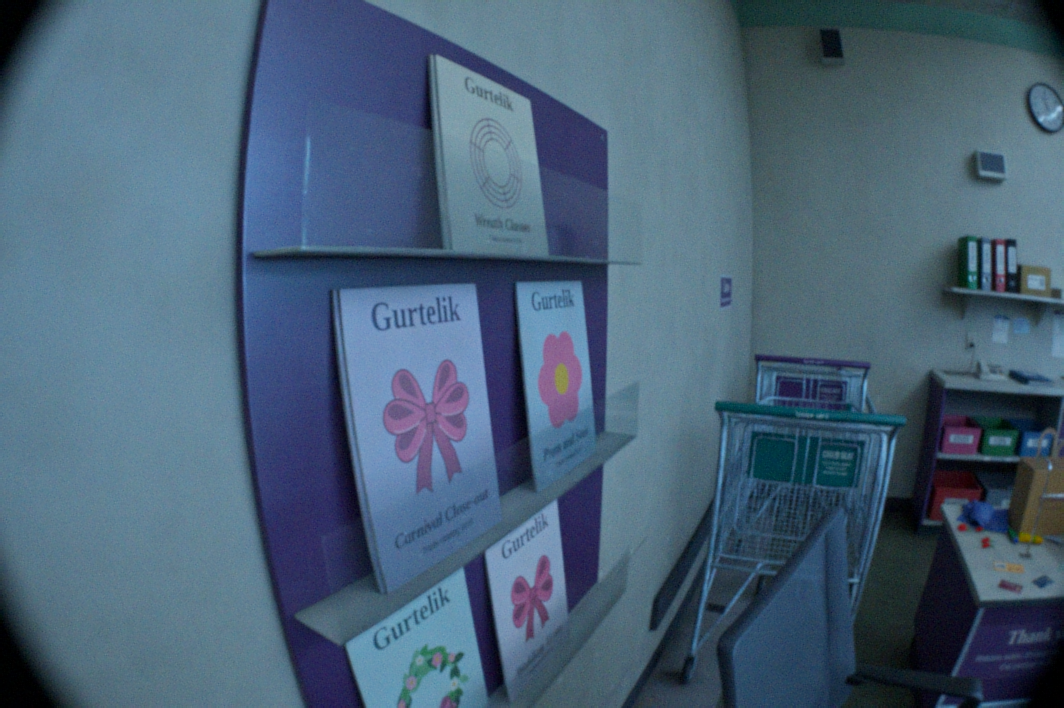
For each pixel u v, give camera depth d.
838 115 2.747
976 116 2.270
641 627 1.486
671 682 1.641
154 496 0.305
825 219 2.885
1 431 0.195
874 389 2.833
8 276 0.198
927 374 2.652
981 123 2.260
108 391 0.274
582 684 1.088
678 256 1.487
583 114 0.892
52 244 0.227
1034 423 2.217
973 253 2.229
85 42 0.214
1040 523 1.115
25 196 0.202
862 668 0.796
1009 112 2.130
